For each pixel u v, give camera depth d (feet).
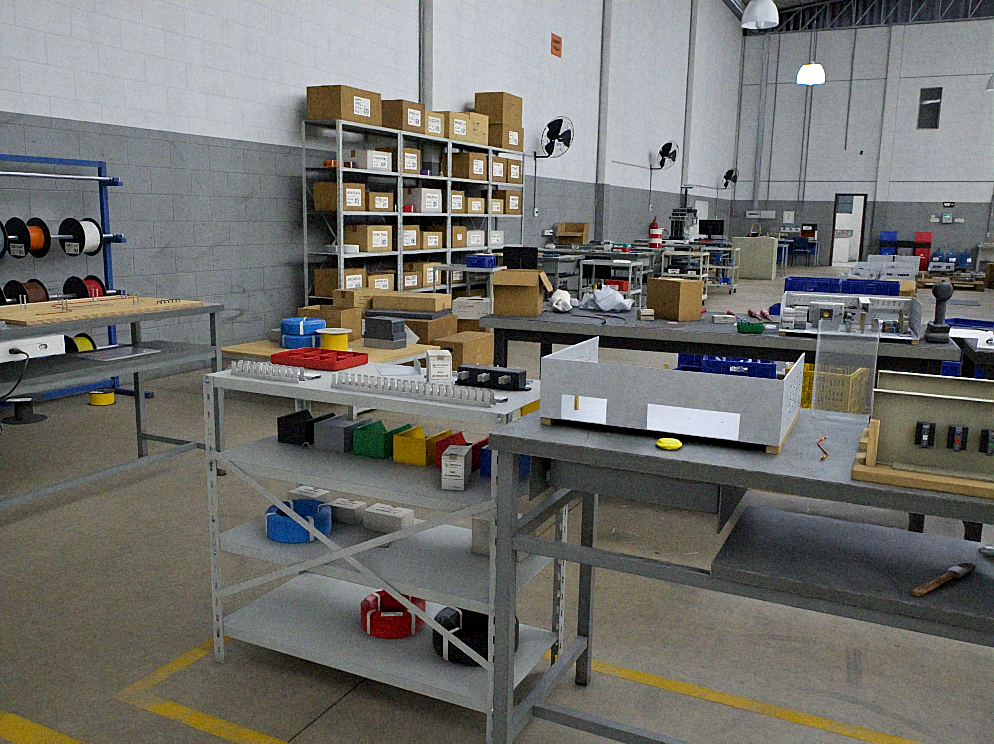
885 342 10.644
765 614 9.403
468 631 7.538
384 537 7.070
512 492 5.918
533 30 39.884
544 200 42.954
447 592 6.927
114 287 20.317
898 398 5.024
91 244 18.279
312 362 8.066
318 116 24.868
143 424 14.570
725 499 5.696
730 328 11.708
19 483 13.329
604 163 49.162
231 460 7.720
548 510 6.598
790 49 80.443
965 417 4.885
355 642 7.819
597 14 47.099
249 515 12.133
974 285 57.444
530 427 6.034
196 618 9.054
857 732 7.262
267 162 24.627
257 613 8.343
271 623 8.147
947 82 75.331
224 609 9.270
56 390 18.543
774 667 8.293
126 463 12.806
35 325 10.665
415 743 6.995
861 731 7.277
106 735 7.020
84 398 19.312
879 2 77.087
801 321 11.196
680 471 5.308
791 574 5.232
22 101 17.822
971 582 5.167
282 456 7.874
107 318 11.567
